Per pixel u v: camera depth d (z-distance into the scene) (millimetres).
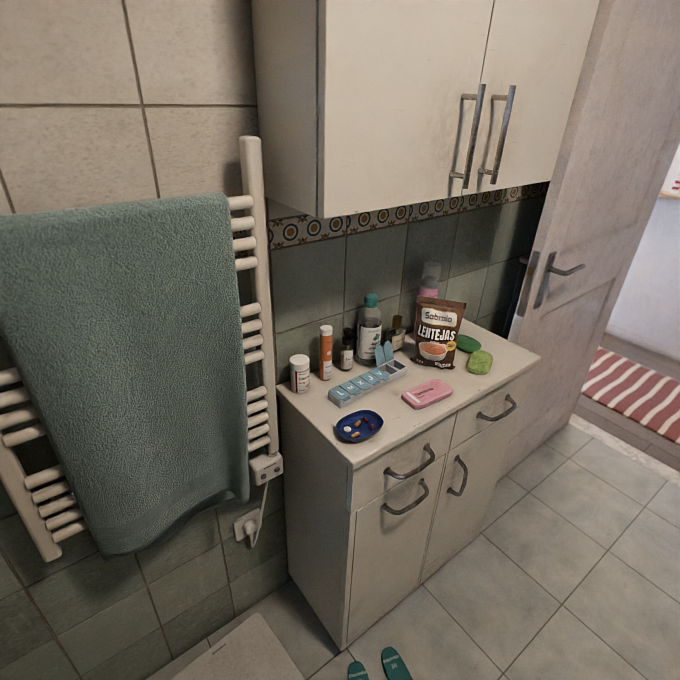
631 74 1132
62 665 1025
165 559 1083
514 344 1257
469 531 1522
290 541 1349
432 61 682
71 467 715
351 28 578
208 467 916
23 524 812
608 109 1137
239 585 1328
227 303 754
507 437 1345
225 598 1313
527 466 1997
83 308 623
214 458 918
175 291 704
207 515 1107
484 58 747
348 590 1113
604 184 1313
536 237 1231
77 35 565
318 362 1114
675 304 2751
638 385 2576
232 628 1369
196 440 863
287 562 1443
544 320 1474
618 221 1519
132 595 1067
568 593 1498
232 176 770
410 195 778
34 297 579
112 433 718
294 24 602
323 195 667
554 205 1166
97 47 583
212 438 891
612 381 2603
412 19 628
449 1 653
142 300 677
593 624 1413
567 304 1558
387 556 1172
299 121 658
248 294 897
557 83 897
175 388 782
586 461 2036
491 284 1471
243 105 731
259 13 659
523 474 1955
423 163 764
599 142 1180
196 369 793
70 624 986
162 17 612
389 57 632
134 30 599
